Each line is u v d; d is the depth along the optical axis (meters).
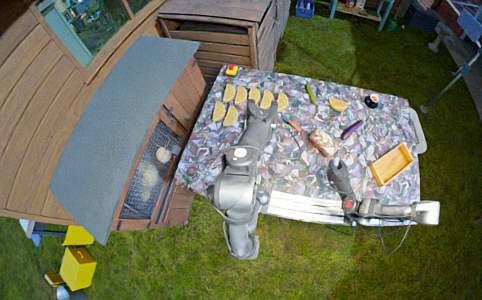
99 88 0.856
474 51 3.011
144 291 0.868
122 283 0.858
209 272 1.098
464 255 0.772
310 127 1.046
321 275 1.070
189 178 0.881
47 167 0.491
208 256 1.194
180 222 1.225
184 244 1.239
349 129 0.980
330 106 1.124
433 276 0.780
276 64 2.469
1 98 0.237
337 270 1.077
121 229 0.590
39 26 0.385
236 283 1.047
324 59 2.524
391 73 2.376
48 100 0.516
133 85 0.880
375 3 3.418
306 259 1.176
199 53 1.489
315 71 2.368
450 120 1.854
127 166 0.634
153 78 0.913
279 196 0.805
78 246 0.952
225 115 1.103
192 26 1.366
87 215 0.463
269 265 1.160
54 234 0.648
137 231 1.245
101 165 0.612
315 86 1.217
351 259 1.124
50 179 0.498
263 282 1.061
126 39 1.044
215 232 1.334
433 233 1.080
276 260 1.186
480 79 2.358
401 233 1.181
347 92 1.184
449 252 0.877
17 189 0.273
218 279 1.065
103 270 0.884
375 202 0.471
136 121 0.761
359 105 1.122
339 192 0.596
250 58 1.404
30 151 0.393
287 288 1.018
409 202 0.733
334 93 1.181
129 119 0.763
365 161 0.908
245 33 1.287
